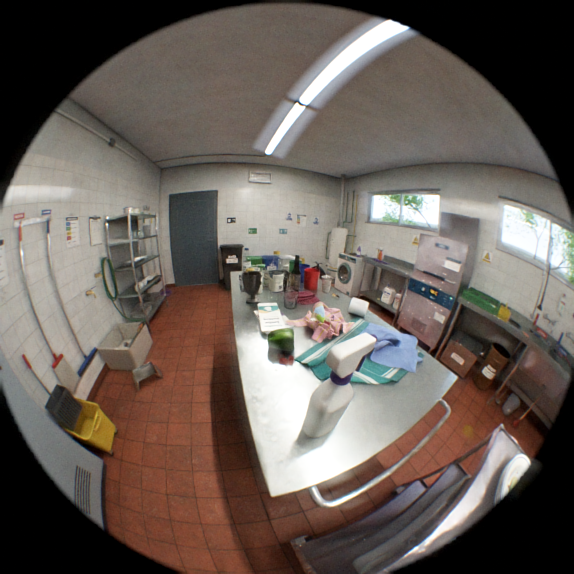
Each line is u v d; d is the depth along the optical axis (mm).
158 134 1149
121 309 1603
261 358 519
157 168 2177
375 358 517
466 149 676
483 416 591
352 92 691
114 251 1426
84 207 712
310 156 2536
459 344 1260
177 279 3474
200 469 610
